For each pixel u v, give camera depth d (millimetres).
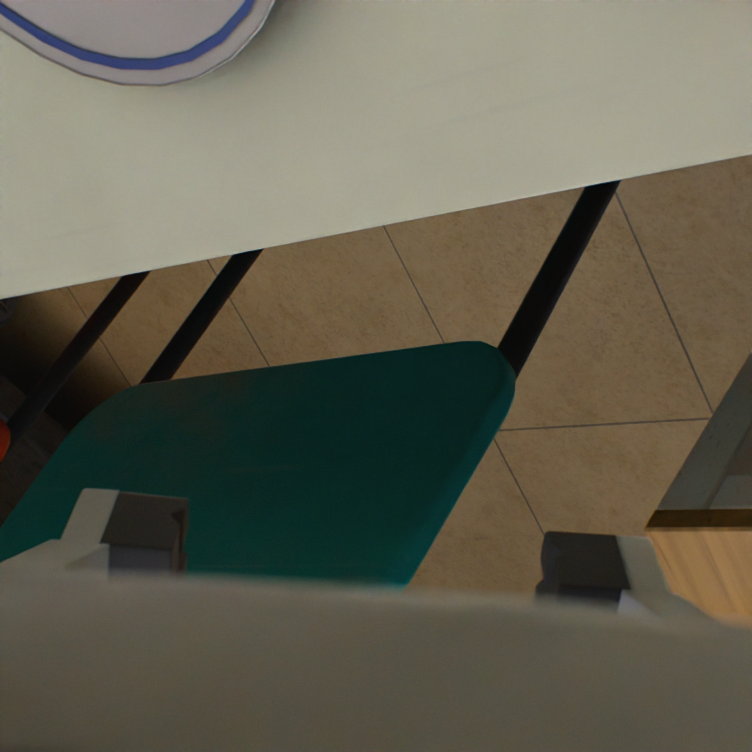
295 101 626
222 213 698
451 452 730
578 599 186
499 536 1989
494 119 573
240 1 585
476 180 598
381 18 573
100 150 719
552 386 1754
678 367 1626
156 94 672
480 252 1683
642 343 1633
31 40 666
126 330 2175
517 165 581
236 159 669
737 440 728
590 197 867
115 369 2257
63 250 789
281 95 629
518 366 794
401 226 1727
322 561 723
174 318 2090
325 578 711
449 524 2034
